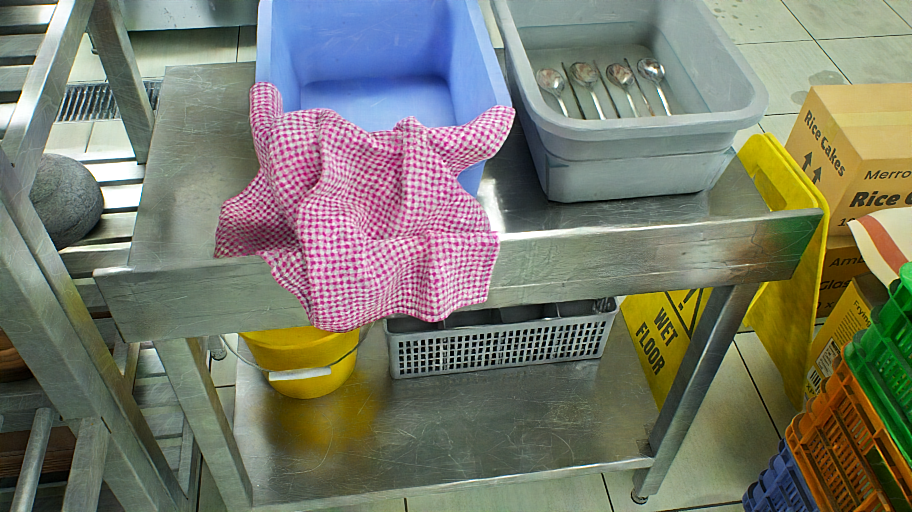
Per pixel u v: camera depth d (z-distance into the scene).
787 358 1.602
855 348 1.110
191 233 0.947
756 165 1.331
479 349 1.497
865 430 1.122
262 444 1.347
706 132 0.897
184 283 0.820
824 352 1.596
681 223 0.871
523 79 0.935
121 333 0.865
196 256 0.922
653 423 1.400
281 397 1.413
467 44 1.044
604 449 1.361
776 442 1.605
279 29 1.058
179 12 2.386
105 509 1.239
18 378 0.976
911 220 1.421
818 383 1.630
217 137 1.075
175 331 0.876
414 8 1.116
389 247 0.826
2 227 0.649
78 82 2.394
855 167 1.518
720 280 0.957
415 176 0.838
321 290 0.808
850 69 2.574
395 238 0.838
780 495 1.380
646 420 1.403
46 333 0.727
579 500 1.505
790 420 1.643
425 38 1.149
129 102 1.185
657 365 1.571
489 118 0.872
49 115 0.823
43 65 0.838
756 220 0.882
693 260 0.919
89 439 0.819
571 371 1.472
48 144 2.188
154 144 1.061
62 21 0.900
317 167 0.826
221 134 1.080
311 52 1.136
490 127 0.859
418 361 1.410
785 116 2.384
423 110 1.126
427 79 1.179
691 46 1.078
